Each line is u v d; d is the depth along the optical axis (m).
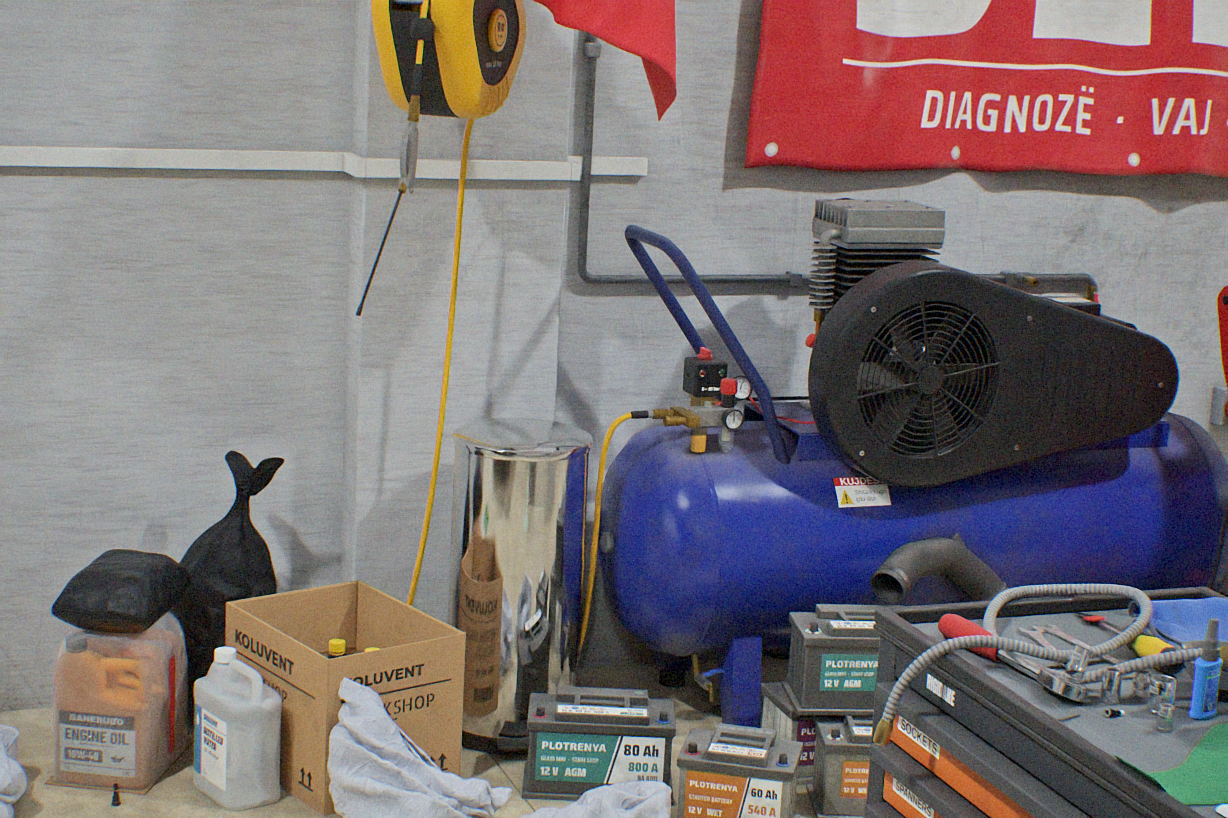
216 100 4.477
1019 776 2.213
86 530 4.584
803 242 5.044
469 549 4.463
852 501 4.585
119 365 4.529
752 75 4.901
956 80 5.051
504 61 4.318
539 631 4.472
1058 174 5.253
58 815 4.083
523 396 4.747
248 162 4.509
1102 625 2.538
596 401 4.945
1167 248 5.417
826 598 4.586
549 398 4.771
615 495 4.643
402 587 4.746
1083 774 2.114
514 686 4.487
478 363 4.692
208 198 4.517
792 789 4.136
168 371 4.570
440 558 4.763
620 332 4.927
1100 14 5.154
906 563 4.451
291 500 4.734
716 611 4.503
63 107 4.369
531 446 4.389
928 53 4.984
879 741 2.369
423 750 4.273
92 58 4.368
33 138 4.362
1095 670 2.386
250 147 4.525
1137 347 4.676
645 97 4.819
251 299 4.599
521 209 4.647
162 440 4.599
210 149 4.496
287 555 4.759
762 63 4.843
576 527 4.489
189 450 4.625
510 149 4.607
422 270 4.598
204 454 4.639
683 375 4.694
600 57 4.760
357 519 4.672
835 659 4.304
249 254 4.576
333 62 4.548
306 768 4.185
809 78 4.891
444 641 4.250
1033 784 2.193
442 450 4.707
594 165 4.789
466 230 4.613
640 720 4.258
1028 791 2.173
